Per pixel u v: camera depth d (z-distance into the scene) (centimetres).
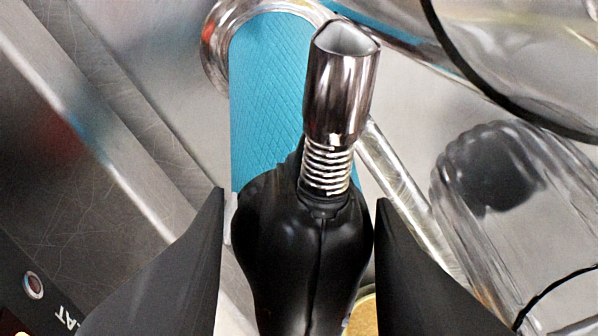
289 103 23.5
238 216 20.5
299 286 18.1
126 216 29.7
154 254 30.4
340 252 17.6
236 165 22.7
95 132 29.0
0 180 29.3
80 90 30.0
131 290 16.3
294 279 18.1
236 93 26.2
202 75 32.5
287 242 17.9
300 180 17.8
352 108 15.8
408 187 34.0
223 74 31.7
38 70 27.6
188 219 32.6
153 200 30.3
